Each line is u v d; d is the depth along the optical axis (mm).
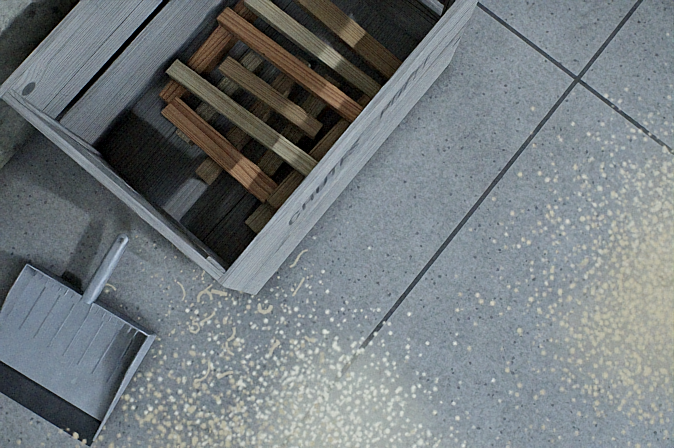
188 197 1129
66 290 1070
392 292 1118
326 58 1132
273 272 1108
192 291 1118
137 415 1088
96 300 1099
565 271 1124
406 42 1170
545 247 1130
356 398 1093
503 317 1112
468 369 1100
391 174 1148
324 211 1123
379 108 859
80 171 1148
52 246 1128
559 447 1082
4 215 1136
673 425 1087
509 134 1159
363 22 1176
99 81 1017
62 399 1086
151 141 1143
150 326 1109
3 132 1082
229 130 1146
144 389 1094
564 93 1170
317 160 1077
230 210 1126
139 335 1104
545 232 1133
